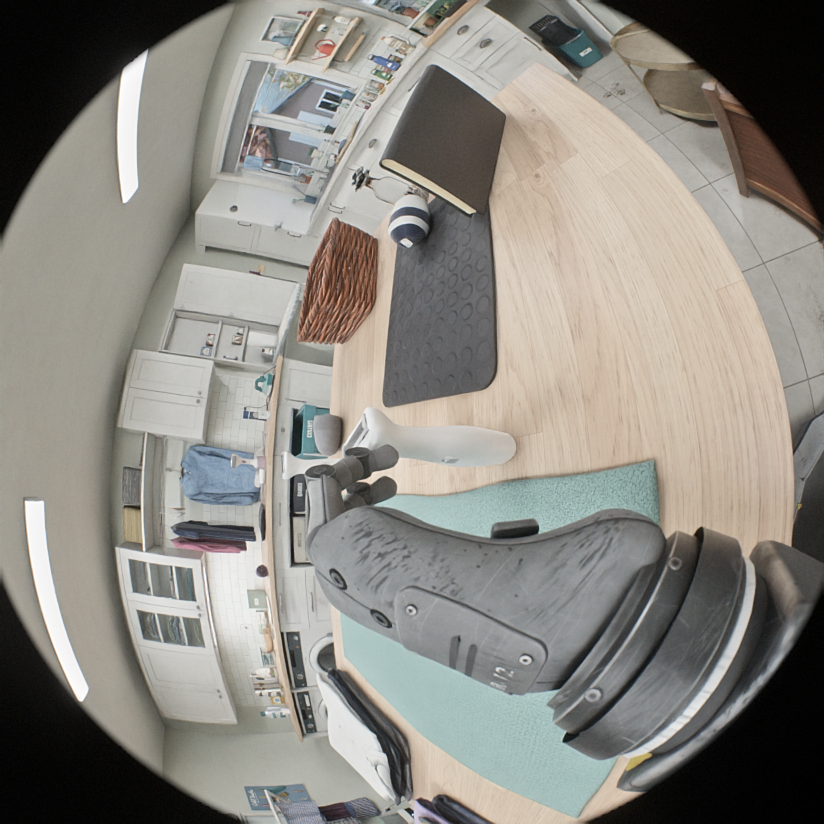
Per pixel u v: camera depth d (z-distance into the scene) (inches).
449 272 14.71
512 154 11.22
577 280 8.54
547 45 30.41
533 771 4.74
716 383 4.68
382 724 13.41
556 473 8.69
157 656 47.90
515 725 6.66
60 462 34.74
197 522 78.68
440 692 10.55
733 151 9.80
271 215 93.60
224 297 93.00
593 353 8.00
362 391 23.09
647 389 6.43
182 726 42.74
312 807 21.20
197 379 81.30
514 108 10.89
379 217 95.45
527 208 10.50
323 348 121.74
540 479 8.95
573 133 7.92
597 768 3.01
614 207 7.03
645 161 5.55
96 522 51.11
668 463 5.68
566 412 8.68
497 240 12.04
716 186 18.72
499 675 2.03
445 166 10.76
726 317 4.34
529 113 9.95
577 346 8.51
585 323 8.28
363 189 82.49
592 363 8.01
